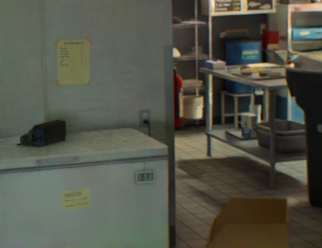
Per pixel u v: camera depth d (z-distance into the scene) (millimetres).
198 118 10058
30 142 5316
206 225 6498
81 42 5694
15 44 5623
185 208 6979
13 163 4972
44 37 5648
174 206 5999
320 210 6714
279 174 7913
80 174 5056
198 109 10020
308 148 6760
